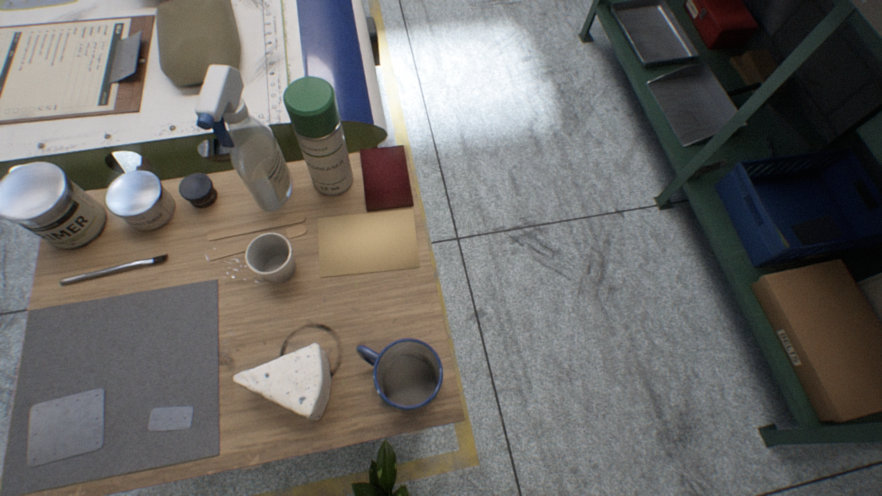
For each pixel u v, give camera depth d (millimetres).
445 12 2079
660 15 1861
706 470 1317
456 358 1424
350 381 615
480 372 1410
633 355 1451
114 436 573
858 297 1290
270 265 677
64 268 665
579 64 1976
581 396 1391
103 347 618
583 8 2129
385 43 1980
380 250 695
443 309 1489
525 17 2087
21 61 771
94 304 642
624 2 1845
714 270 1588
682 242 1629
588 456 1321
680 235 1641
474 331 1463
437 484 1275
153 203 654
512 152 1764
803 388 1247
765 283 1308
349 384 613
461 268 1553
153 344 623
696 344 1474
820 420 1211
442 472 1288
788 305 1271
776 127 1640
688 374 1432
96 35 803
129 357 614
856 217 1447
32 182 609
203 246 688
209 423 584
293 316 649
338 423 592
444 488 1272
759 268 1398
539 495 1274
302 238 700
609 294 1535
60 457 559
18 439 566
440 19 2058
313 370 552
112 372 605
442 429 1336
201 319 640
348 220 714
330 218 715
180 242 689
